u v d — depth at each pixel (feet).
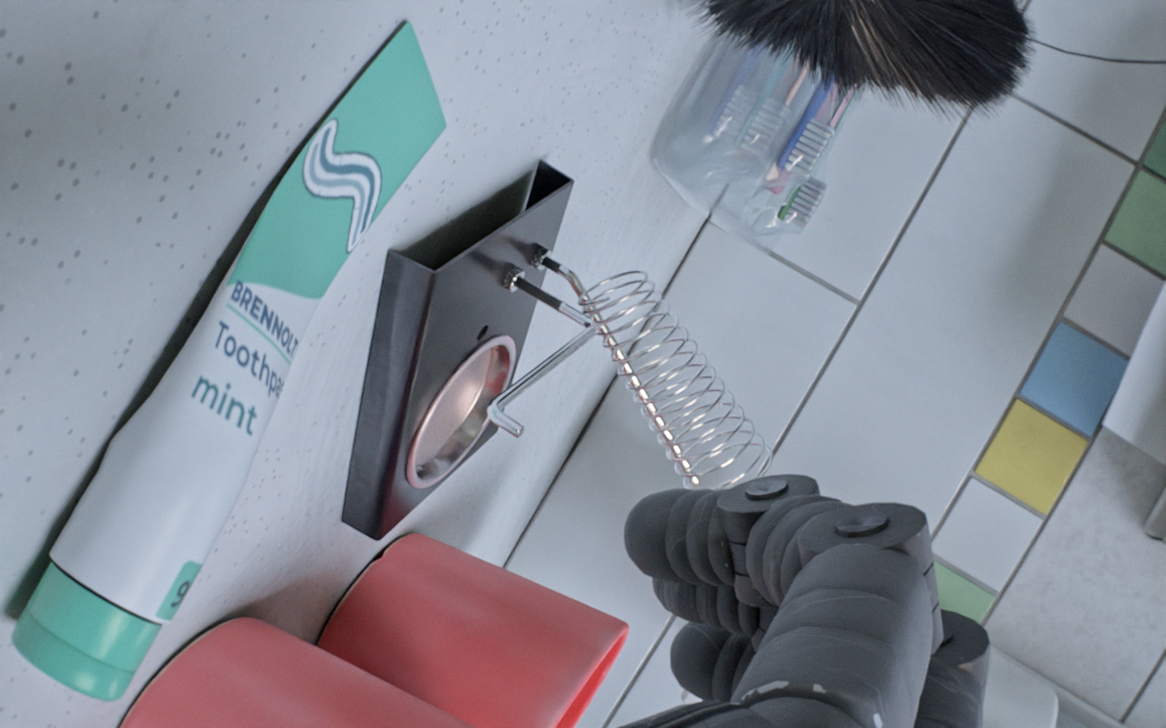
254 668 0.961
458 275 0.966
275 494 0.990
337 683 0.978
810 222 1.933
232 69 0.616
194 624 0.974
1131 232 1.793
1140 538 1.764
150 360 0.701
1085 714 1.740
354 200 0.815
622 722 1.969
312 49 0.676
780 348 1.935
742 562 0.343
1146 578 1.758
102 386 0.666
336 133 0.743
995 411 1.839
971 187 1.866
